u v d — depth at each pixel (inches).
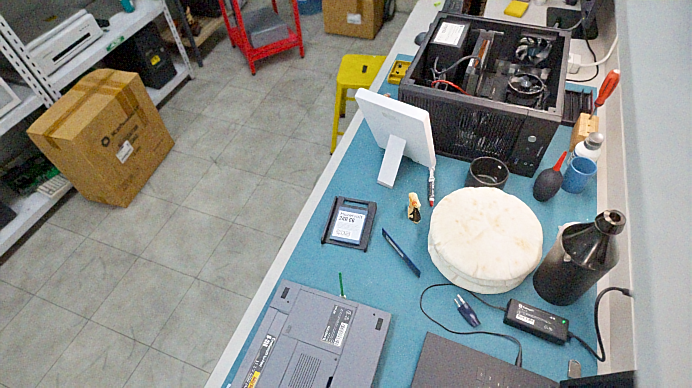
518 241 30.20
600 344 24.74
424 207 37.14
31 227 79.72
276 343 28.71
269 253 73.45
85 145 69.02
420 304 31.13
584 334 29.27
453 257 30.16
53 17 78.11
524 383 26.54
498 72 47.02
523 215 31.72
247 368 27.74
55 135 67.05
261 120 96.99
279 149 90.42
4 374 61.99
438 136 39.46
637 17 13.83
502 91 45.64
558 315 30.24
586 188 37.67
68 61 78.43
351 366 27.49
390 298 31.70
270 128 95.02
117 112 74.51
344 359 27.80
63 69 76.73
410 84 37.23
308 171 85.79
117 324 66.24
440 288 32.04
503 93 45.41
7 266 74.26
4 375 61.90
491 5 60.28
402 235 35.33
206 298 68.43
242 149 90.96
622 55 13.32
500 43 44.91
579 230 26.15
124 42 90.92
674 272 7.88
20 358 63.44
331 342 28.57
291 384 26.93
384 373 28.22
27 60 68.56
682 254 8.11
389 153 37.26
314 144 90.92
